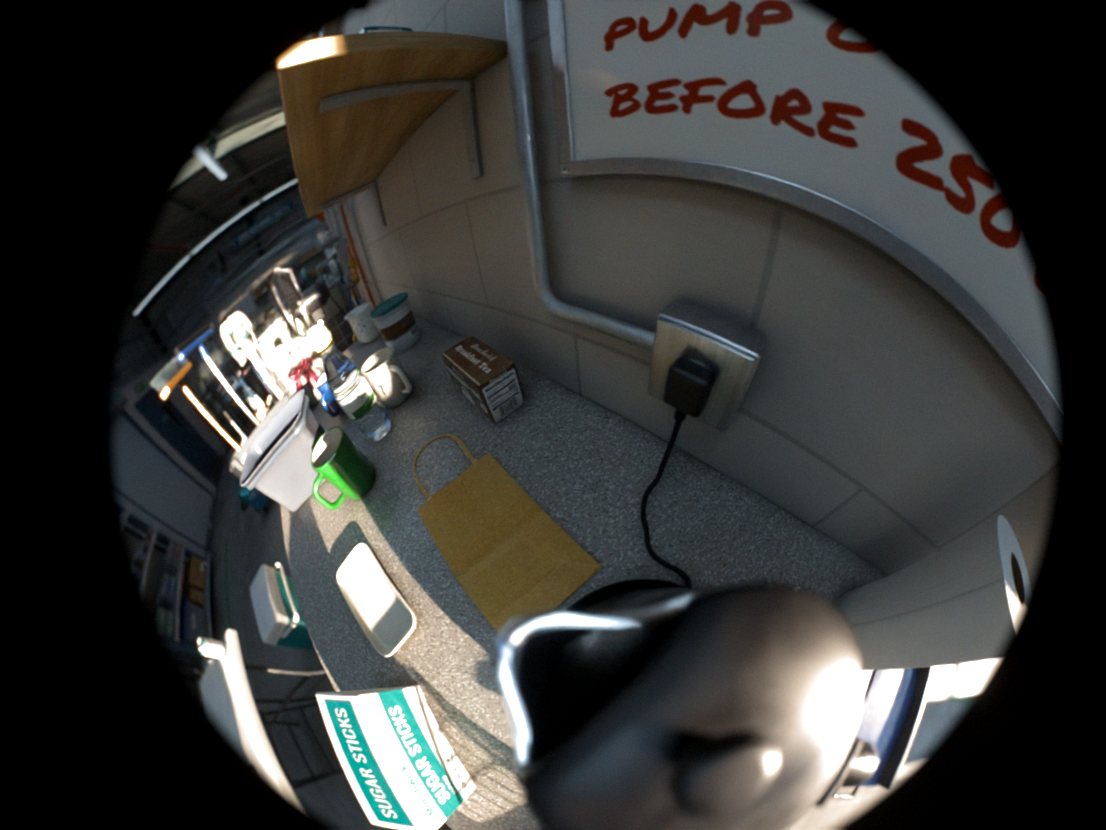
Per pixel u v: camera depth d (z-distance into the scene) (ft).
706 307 0.682
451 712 0.448
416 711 0.375
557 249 0.866
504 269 1.119
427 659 0.585
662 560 0.826
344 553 0.818
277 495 0.765
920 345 0.238
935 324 0.176
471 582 0.799
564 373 1.377
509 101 0.404
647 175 0.486
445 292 1.659
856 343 0.403
